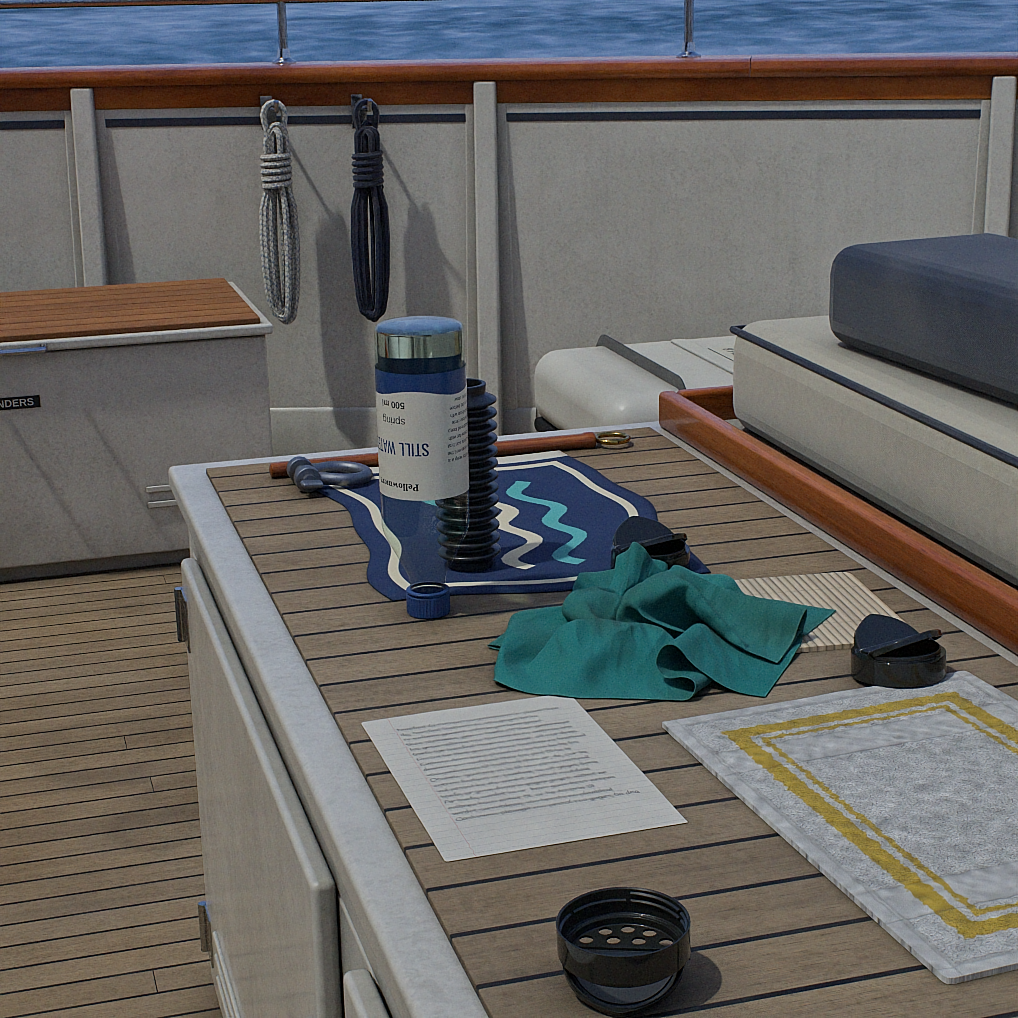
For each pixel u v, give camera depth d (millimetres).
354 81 3811
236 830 1562
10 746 2678
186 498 1774
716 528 1631
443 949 958
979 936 943
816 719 1213
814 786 1116
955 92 3674
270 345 4000
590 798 1113
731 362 3332
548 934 961
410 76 3796
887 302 1676
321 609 1448
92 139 3855
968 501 1486
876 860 1024
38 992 2035
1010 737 1179
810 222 3803
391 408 1361
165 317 3385
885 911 969
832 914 975
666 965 877
